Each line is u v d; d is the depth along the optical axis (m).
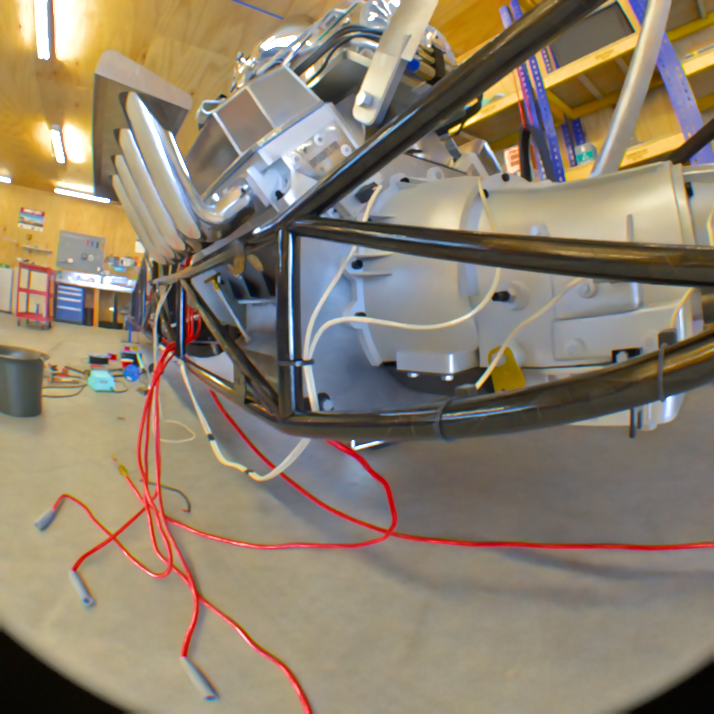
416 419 0.259
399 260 0.496
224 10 2.544
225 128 0.593
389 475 0.886
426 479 0.842
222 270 0.941
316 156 0.621
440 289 0.448
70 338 3.346
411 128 0.332
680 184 0.315
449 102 0.311
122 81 0.365
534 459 0.871
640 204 0.327
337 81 0.762
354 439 0.299
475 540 0.509
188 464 0.850
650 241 0.308
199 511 0.589
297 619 0.290
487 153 0.958
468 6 2.642
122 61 0.365
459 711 0.097
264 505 0.673
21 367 0.841
